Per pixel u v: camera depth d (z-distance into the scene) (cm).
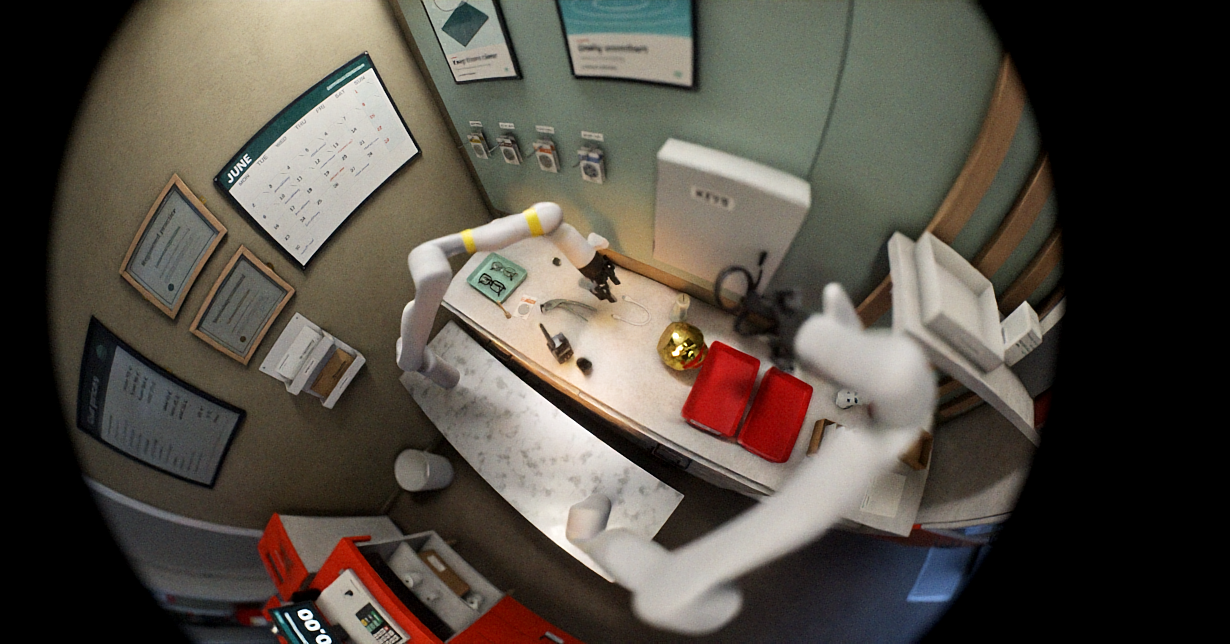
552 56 52.9
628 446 150.0
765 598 74.5
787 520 15.7
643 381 84.3
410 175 97.3
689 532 114.1
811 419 62.9
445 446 169.8
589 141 68.4
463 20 52.7
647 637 80.2
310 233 73.2
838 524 63.7
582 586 108.1
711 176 47.5
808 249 50.8
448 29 56.9
